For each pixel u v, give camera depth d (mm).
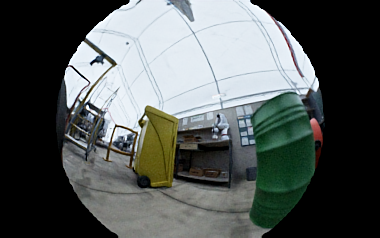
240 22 1098
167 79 4431
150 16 1329
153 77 4576
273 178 195
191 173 1536
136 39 2818
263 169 305
